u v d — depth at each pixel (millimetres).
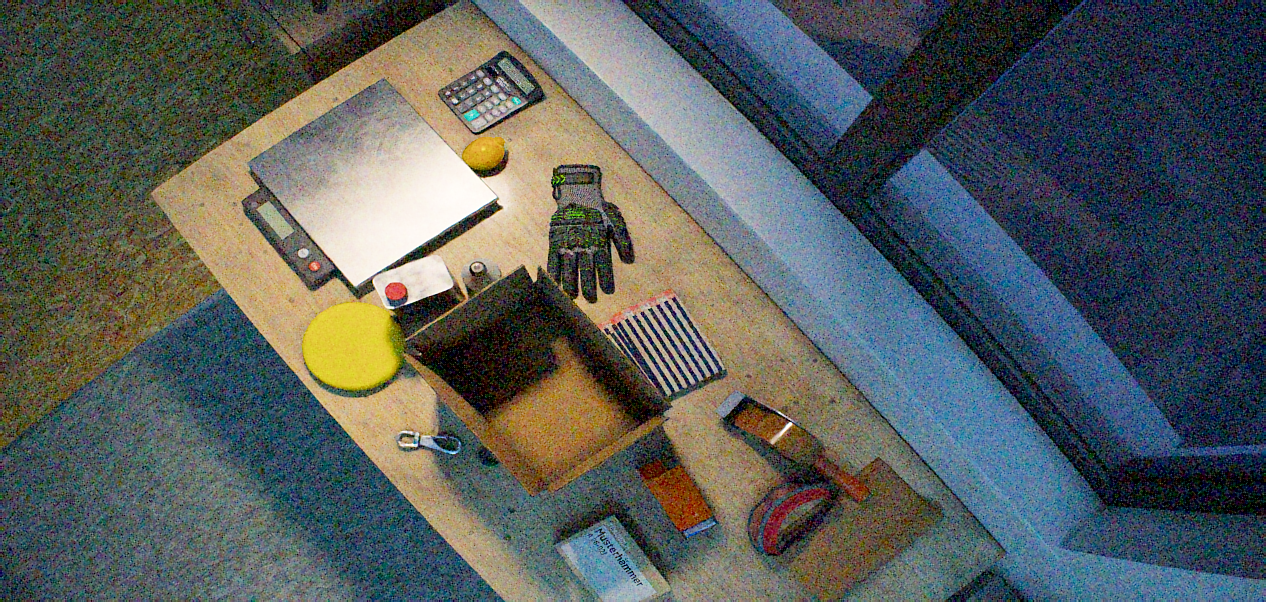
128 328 2600
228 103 2709
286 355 1710
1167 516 1245
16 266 2614
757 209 1500
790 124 1445
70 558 2489
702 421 1717
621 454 1704
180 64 2725
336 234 1704
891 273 1491
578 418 1706
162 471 2542
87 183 2660
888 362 1470
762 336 1743
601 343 1520
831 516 1697
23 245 2625
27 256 2620
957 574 1688
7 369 2566
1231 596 967
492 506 1683
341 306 1697
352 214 1710
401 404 1704
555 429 1702
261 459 2559
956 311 1426
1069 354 1482
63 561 2487
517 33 1757
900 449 1720
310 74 1964
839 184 1448
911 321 1481
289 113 1779
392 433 1696
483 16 1821
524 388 1711
